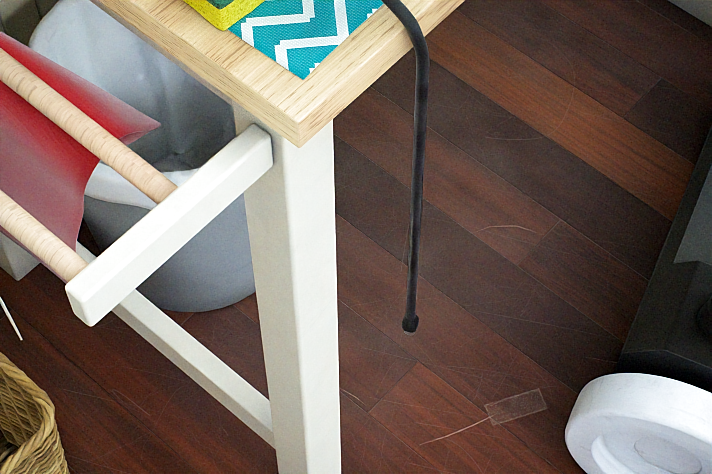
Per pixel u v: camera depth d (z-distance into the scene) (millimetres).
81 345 1491
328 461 1255
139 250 759
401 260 1549
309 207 882
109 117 855
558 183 1606
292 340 1020
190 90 1520
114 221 1337
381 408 1452
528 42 1719
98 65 1436
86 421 1443
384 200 1592
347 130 1646
